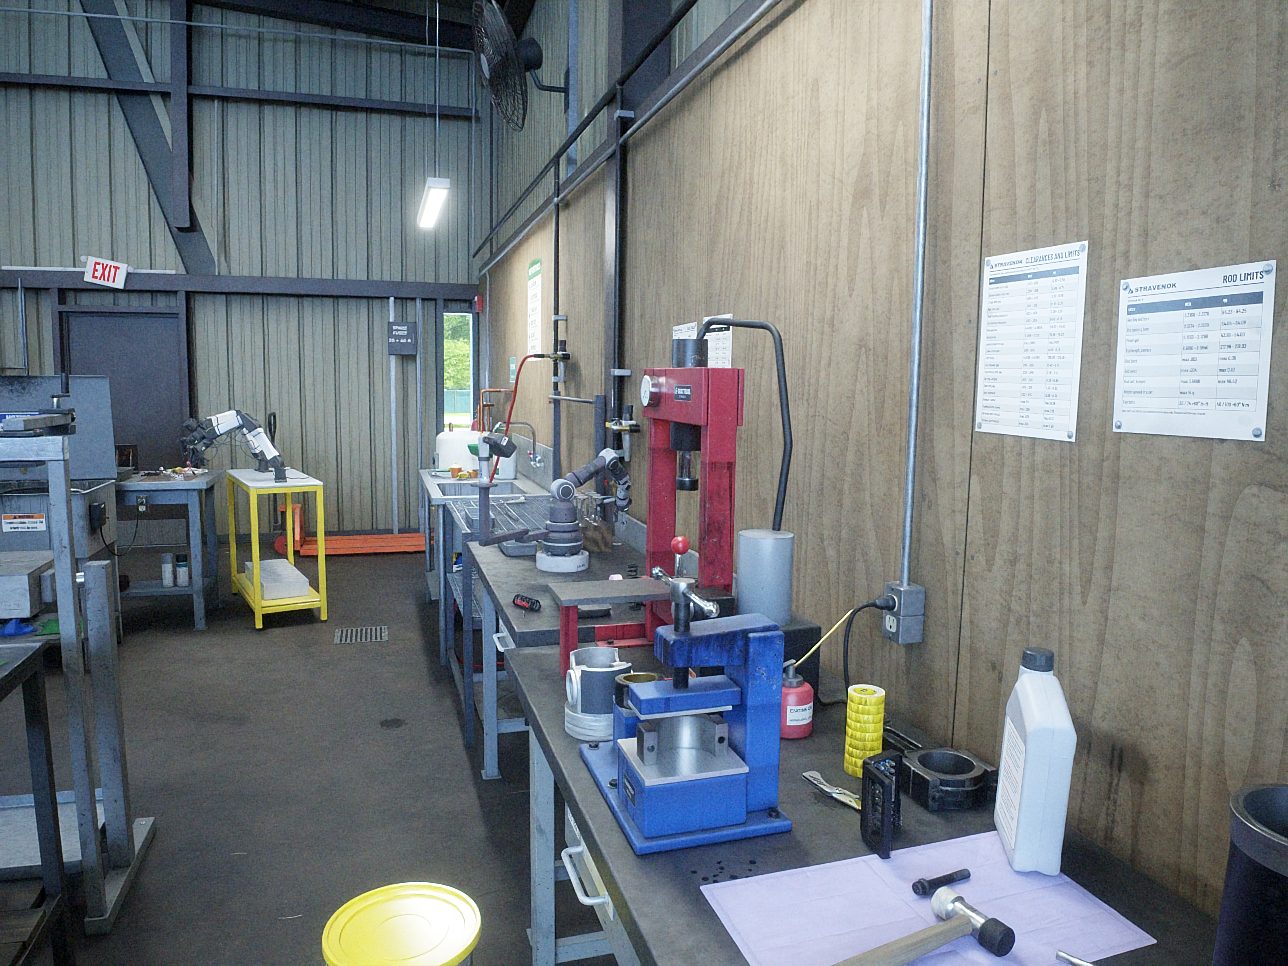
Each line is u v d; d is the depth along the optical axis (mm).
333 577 6458
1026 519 1296
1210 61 973
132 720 3691
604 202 3609
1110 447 1140
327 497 7940
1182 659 1036
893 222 1612
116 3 6855
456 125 7894
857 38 1709
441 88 7815
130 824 2507
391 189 7795
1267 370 923
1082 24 1156
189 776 3190
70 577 2130
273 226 7527
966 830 1178
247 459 7691
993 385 1359
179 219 7082
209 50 7201
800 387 1986
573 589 1783
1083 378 1182
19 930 1792
